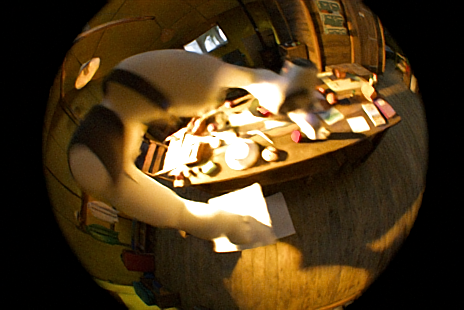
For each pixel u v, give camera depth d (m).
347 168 0.929
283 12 1.152
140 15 0.602
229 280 0.809
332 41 0.931
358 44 0.681
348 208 0.728
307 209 0.972
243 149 0.723
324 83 0.743
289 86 0.233
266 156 0.652
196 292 0.745
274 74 0.272
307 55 1.587
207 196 1.623
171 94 0.124
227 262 0.977
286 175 0.858
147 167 1.219
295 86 0.232
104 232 0.768
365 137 0.405
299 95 0.237
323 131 0.512
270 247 0.920
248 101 1.047
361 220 0.562
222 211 0.302
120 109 0.095
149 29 1.150
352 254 0.405
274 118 0.720
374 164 0.717
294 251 0.786
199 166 0.897
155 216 0.189
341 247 0.543
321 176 1.065
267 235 0.468
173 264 1.148
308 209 0.967
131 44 1.189
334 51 1.070
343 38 0.782
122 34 0.717
